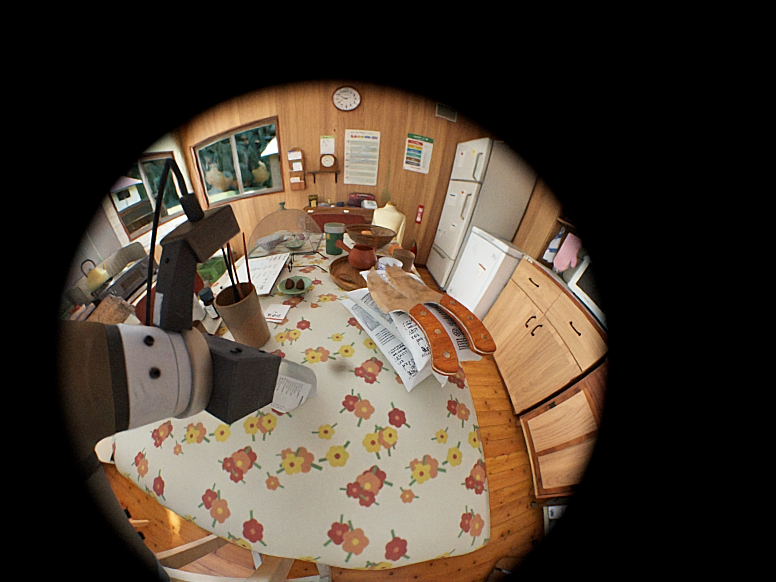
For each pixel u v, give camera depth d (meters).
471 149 0.639
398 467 0.218
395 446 0.237
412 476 0.208
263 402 0.147
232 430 0.249
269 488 0.200
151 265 0.084
